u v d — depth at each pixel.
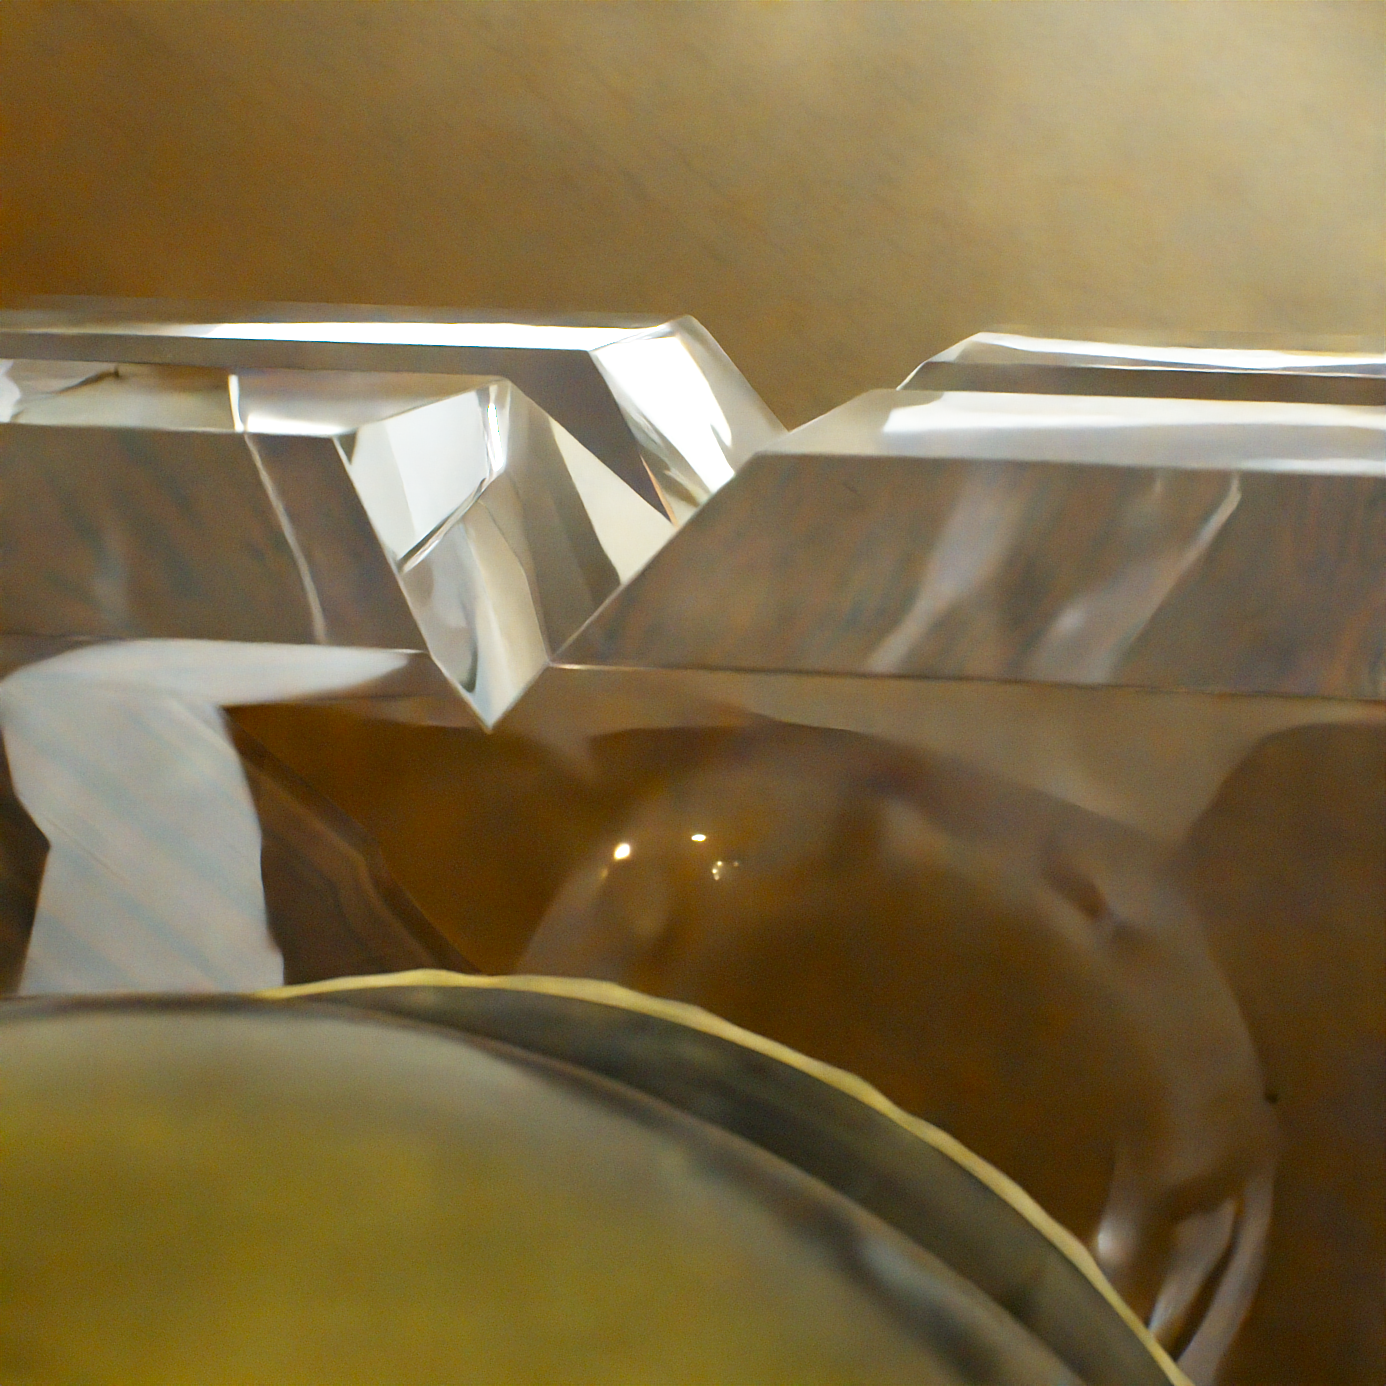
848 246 0.382
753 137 0.375
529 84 0.387
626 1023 0.103
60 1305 0.072
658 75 0.375
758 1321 0.074
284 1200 0.074
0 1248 0.073
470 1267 0.073
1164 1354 0.104
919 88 0.356
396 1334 0.072
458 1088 0.078
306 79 0.408
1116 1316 0.103
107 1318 0.072
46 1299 0.072
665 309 0.408
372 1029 0.081
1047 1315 0.100
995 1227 0.102
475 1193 0.075
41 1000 0.082
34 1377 0.071
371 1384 0.071
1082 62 0.341
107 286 0.468
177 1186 0.074
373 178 0.417
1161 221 0.353
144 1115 0.076
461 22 0.385
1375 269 0.343
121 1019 0.080
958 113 0.356
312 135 0.416
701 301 0.403
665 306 0.408
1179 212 0.351
